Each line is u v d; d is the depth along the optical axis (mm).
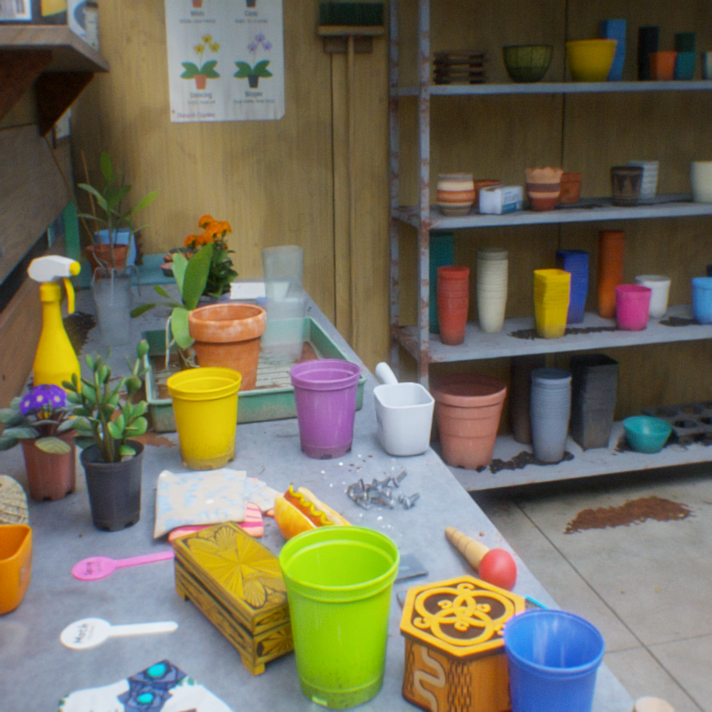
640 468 3603
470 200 3290
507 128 3732
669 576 3076
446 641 811
